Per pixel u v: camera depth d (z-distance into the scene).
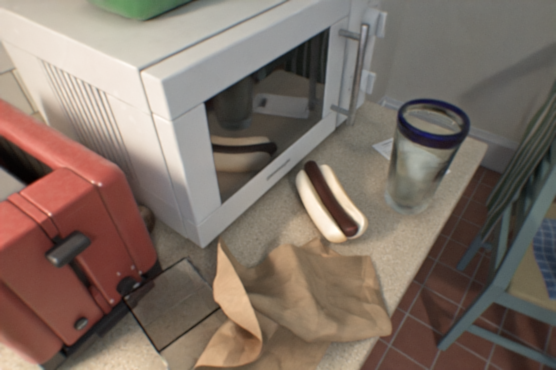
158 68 0.335
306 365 0.401
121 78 0.357
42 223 0.303
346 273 0.481
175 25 0.398
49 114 0.555
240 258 0.502
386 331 0.422
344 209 0.517
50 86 0.485
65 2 0.447
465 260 1.498
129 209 0.377
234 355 0.349
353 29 0.566
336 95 0.621
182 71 0.335
